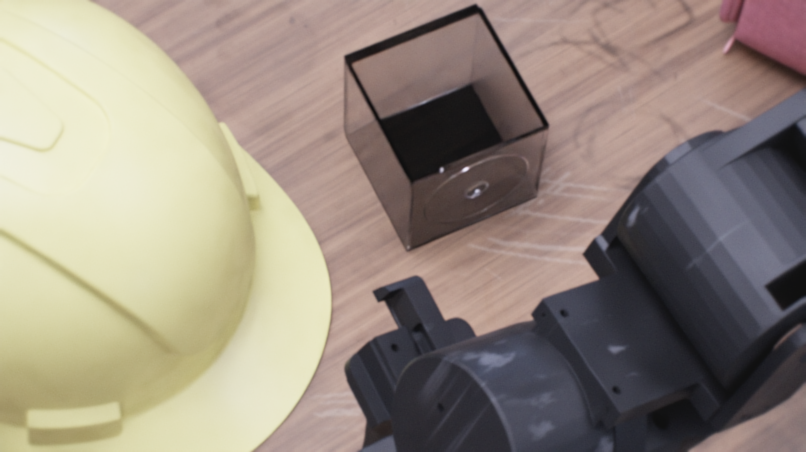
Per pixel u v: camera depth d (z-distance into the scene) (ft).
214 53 3.741
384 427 2.634
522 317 3.531
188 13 3.777
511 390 2.124
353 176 3.640
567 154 3.672
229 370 3.409
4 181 3.004
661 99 3.727
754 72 3.757
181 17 3.772
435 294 3.545
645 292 2.247
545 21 3.792
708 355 2.133
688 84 3.742
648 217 2.144
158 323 3.126
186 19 3.771
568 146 3.679
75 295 3.070
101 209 3.032
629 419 2.168
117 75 3.110
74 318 3.087
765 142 2.128
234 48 3.747
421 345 2.637
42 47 3.090
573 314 2.187
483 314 3.531
